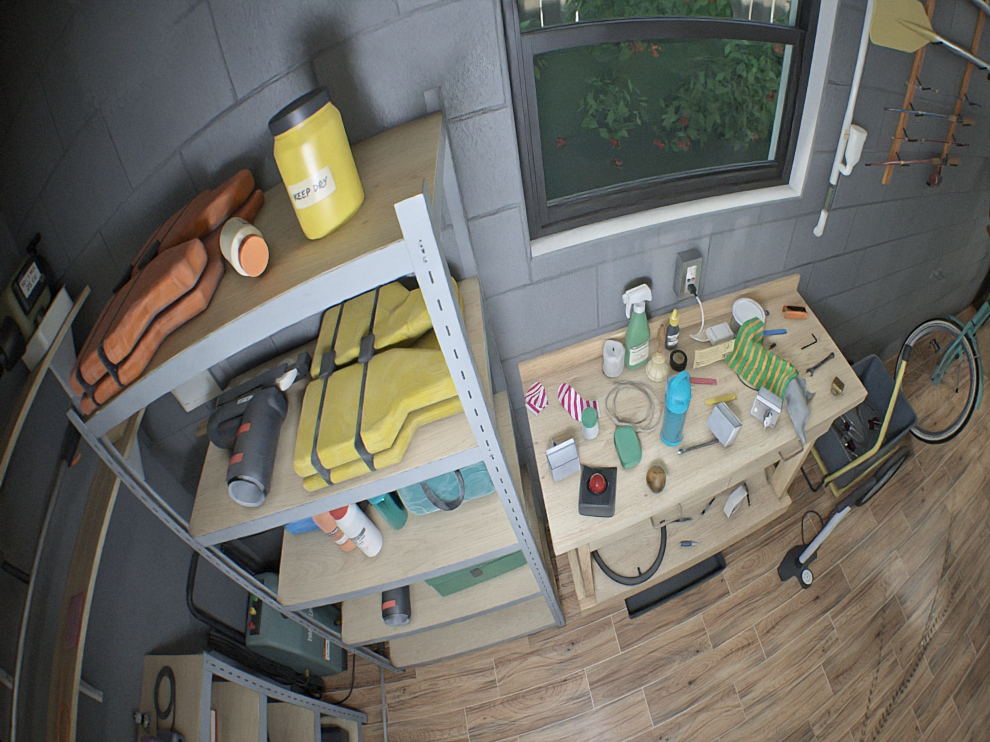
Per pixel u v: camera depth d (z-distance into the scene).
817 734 1.241
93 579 0.344
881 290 1.760
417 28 0.591
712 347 1.205
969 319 2.602
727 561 1.749
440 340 0.519
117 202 0.405
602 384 1.222
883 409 1.862
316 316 0.854
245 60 0.460
